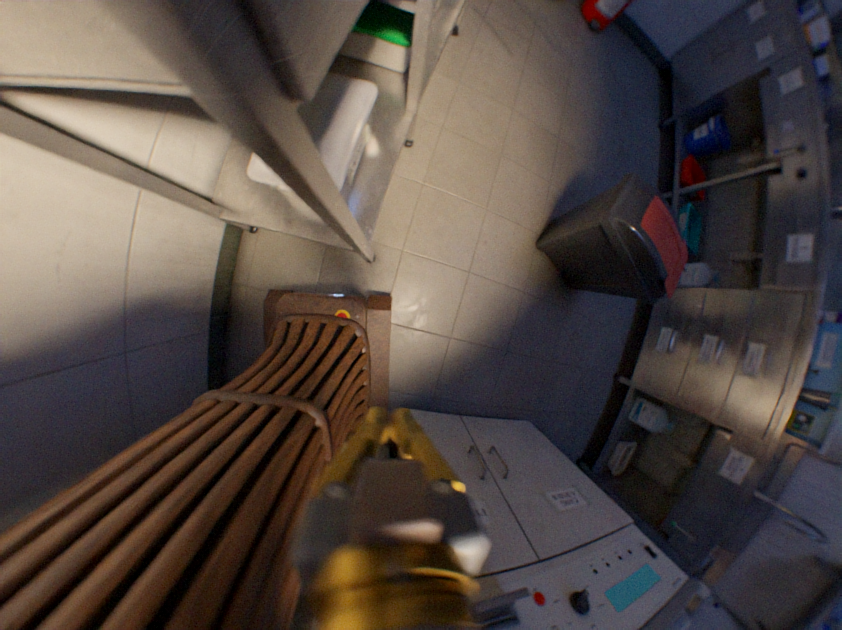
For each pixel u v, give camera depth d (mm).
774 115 416
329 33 84
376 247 782
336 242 570
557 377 1102
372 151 545
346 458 124
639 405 1067
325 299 589
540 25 734
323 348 506
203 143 357
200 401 247
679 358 856
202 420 203
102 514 66
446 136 763
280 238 686
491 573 289
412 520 63
